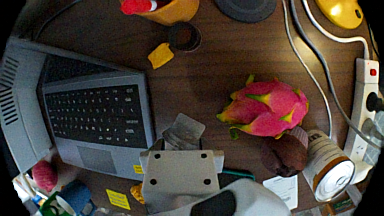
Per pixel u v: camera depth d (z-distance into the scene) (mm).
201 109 272
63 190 327
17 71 110
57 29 271
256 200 71
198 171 151
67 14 258
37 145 310
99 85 275
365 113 190
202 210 87
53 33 276
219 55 244
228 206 77
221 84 256
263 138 269
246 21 216
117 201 379
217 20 230
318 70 221
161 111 283
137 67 268
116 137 298
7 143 213
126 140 296
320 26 195
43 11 286
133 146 298
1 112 204
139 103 272
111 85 271
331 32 197
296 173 202
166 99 276
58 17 263
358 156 213
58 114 316
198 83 261
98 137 307
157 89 274
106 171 334
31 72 130
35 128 313
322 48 210
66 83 268
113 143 305
